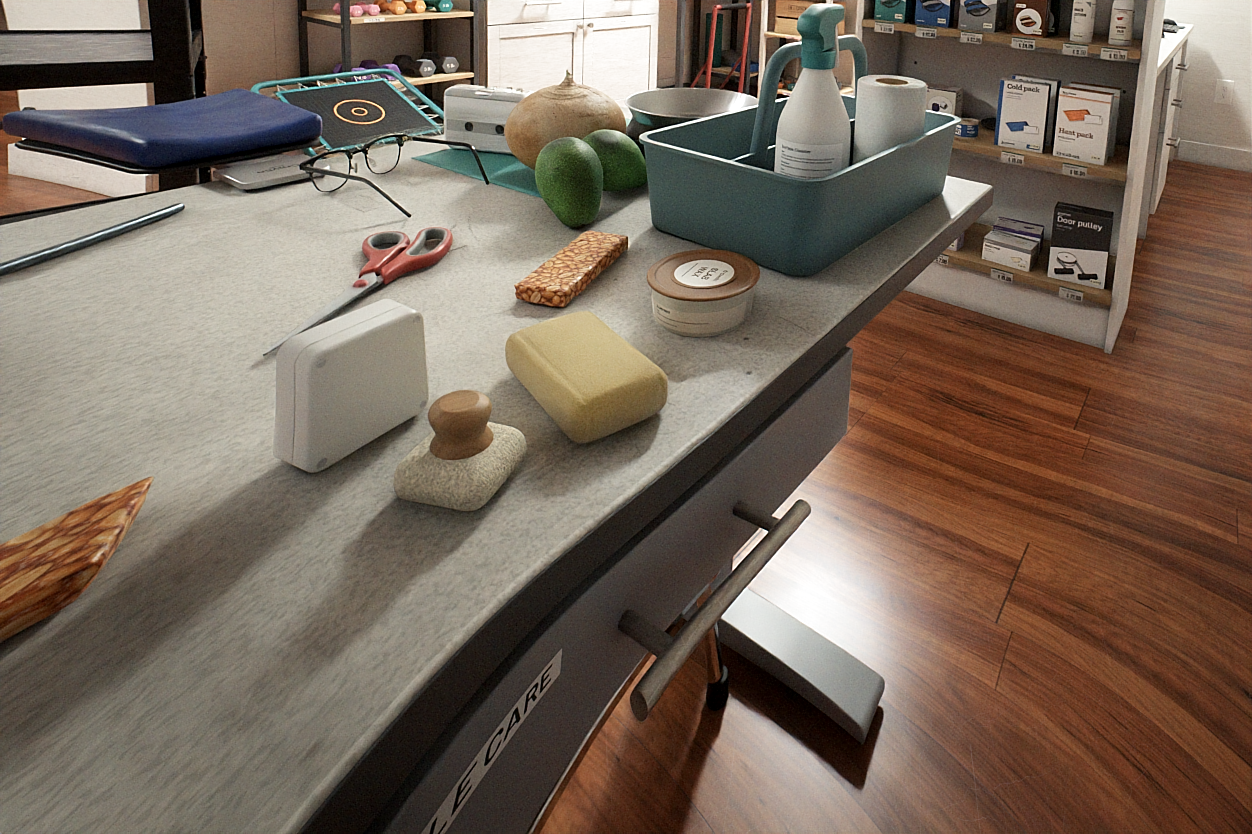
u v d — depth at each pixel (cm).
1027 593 115.2
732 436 45.8
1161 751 97.3
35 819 28.9
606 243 66.0
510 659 32.1
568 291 57.3
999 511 134.1
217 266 58.7
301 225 67.4
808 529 127.4
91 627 33.1
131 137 75.6
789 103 69.0
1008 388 175.1
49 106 268.9
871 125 81.1
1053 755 94.5
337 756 27.4
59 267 59.9
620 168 79.4
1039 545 125.7
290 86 278.0
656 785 89.5
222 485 37.6
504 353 50.1
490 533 34.4
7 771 30.1
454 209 75.0
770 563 119.0
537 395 43.9
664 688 34.6
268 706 29.1
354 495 36.3
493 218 73.5
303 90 238.9
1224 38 377.3
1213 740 99.8
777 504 51.6
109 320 52.1
